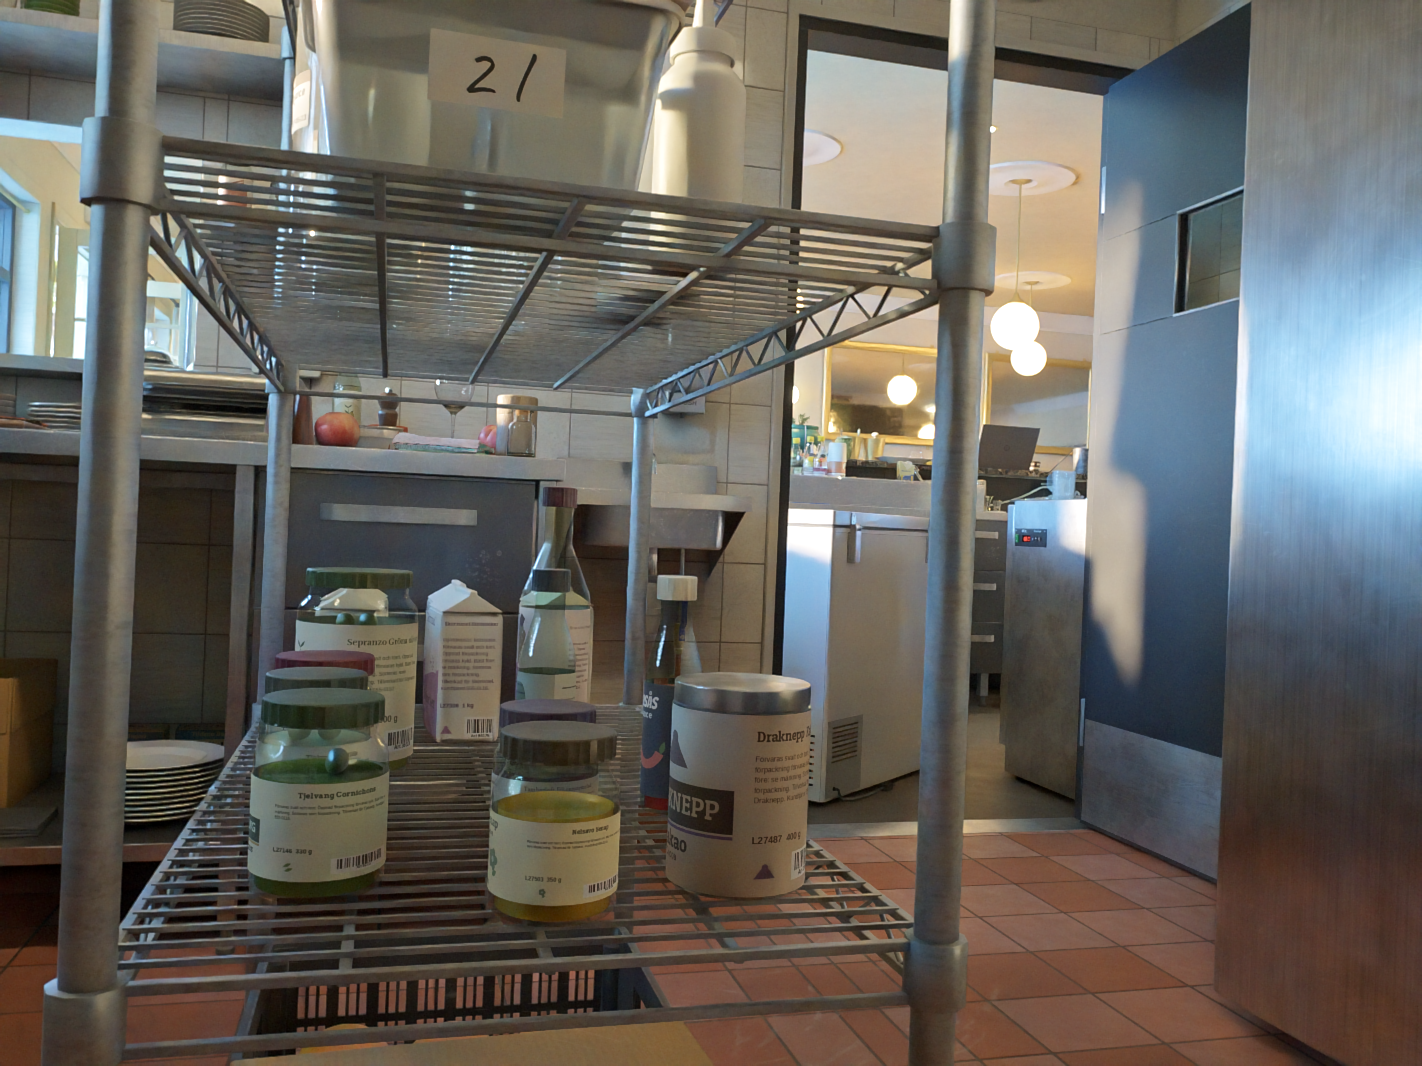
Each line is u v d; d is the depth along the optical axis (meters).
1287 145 1.857
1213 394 2.771
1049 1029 1.860
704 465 2.894
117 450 0.520
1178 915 2.469
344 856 0.650
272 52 2.380
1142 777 2.970
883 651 3.603
